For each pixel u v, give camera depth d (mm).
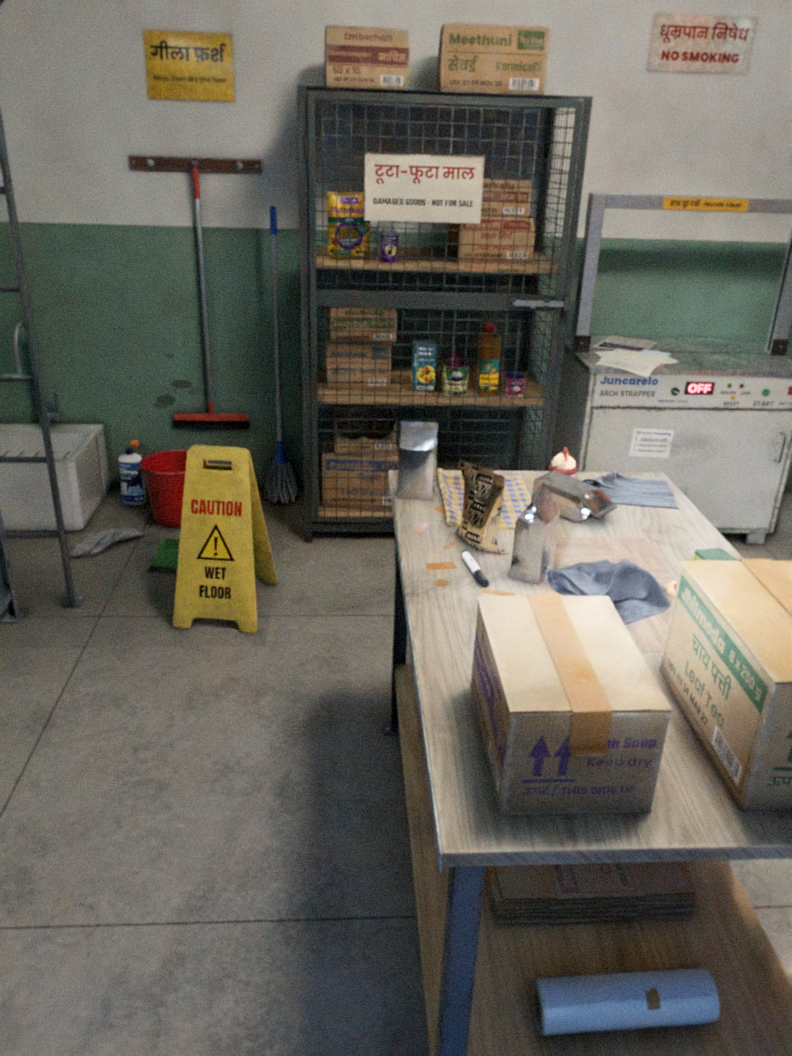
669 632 1349
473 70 3012
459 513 1936
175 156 3467
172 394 3889
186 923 1857
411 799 1919
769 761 1073
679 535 1874
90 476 3722
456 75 3019
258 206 3567
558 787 1072
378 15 3298
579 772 1063
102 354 3792
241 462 2830
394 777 2297
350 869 2007
